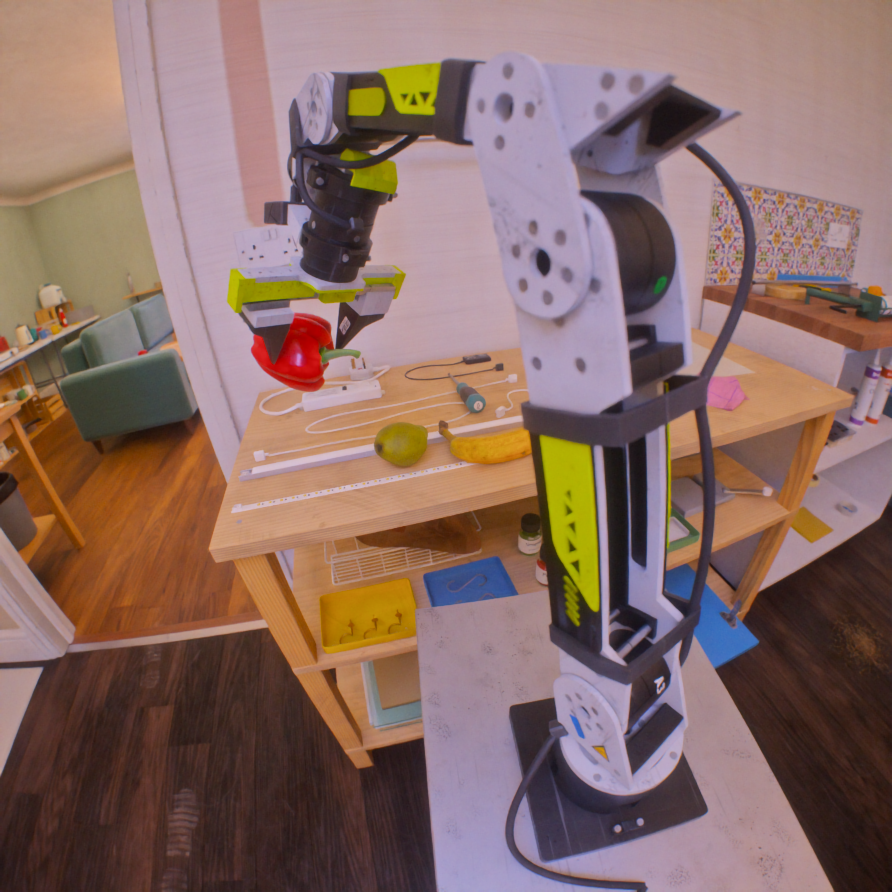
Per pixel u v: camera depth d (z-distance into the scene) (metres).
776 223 1.002
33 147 2.166
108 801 0.736
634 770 0.219
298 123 0.280
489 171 0.155
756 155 0.893
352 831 0.742
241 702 1.038
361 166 0.273
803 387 0.701
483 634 0.445
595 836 0.242
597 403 0.161
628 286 0.146
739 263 1.040
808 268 1.110
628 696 0.206
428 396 0.782
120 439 2.697
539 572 0.729
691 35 0.705
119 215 3.861
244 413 0.929
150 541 1.686
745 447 1.029
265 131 0.668
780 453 0.912
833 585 1.120
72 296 4.094
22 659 1.081
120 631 1.242
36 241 3.634
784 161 0.915
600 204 0.135
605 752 0.228
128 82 0.538
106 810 0.714
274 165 0.704
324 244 0.330
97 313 4.288
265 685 1.089
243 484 0.574
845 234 1.073
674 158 0.862
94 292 4.165
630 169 0.157
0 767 0.736
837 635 0.961
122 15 0.467
